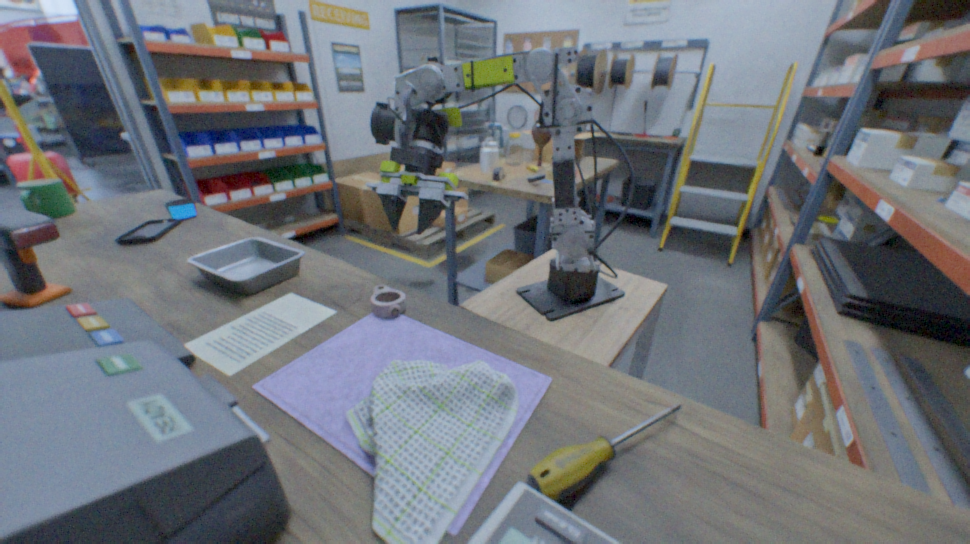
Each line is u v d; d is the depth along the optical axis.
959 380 0.931
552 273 0.746
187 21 2.279
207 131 2.489
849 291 1.165
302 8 2.823
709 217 3.617
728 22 3.004
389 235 3.046
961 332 1.051
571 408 0.448
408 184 0.624
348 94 3.341
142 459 0.223
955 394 0.886
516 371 0.500
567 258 0.739
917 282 1.234
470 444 0.391
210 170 2.586
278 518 0.303
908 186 1.038
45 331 0.476
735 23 2.983
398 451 0.368
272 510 0.296
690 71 3.061
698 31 3.130
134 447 0.230
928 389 0.891
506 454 0.388
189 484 0.234
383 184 0.641
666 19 3.213
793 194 2.903
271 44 2.454
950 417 0.814
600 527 0.326
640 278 0.849
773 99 3.030
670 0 3.149
